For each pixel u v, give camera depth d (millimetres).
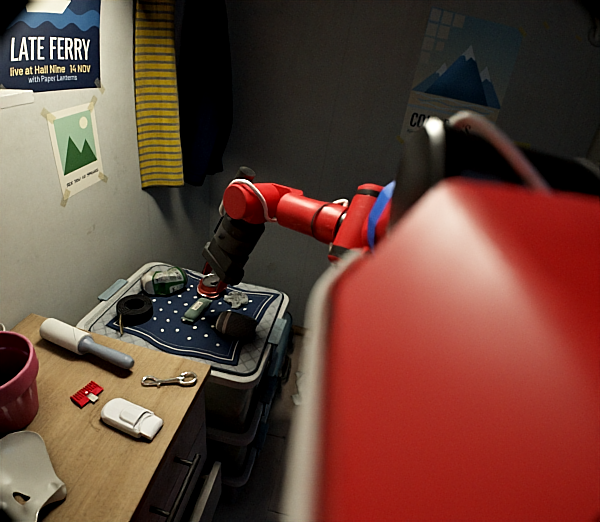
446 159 200
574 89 1152
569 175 212
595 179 215
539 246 86
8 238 612
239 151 1499
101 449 489
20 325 660
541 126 1245
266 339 847
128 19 773
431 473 57
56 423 506
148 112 959
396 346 88
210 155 1170
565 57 1103
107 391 579
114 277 1018
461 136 214
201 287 943
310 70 1289
